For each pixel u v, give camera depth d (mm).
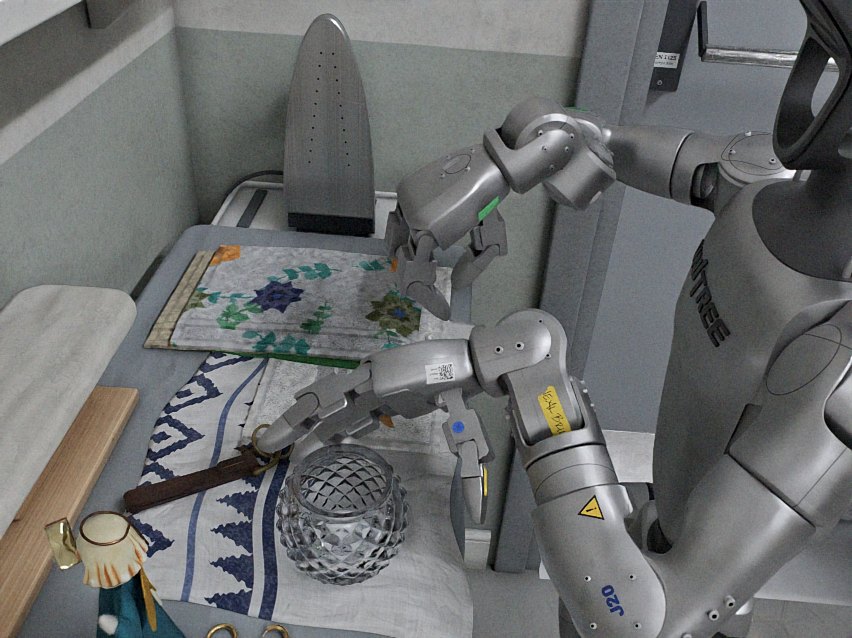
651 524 779
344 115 913
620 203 1138
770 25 1178
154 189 1010
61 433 549
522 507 1512
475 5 994
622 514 489
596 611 467
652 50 1009
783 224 536
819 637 1552
